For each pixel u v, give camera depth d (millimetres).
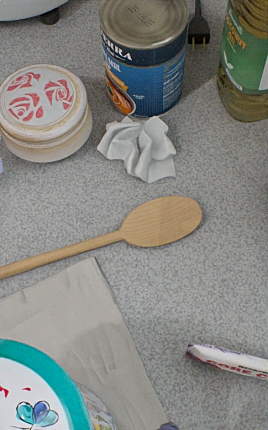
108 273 525
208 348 449
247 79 529
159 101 579
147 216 542
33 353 328
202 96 614
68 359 488
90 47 651
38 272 528
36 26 668
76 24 668
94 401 408
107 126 580
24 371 320
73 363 486
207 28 635
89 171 576
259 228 541
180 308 508
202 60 637
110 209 555
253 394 472
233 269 523
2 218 555
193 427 462
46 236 545
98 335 497
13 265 519
